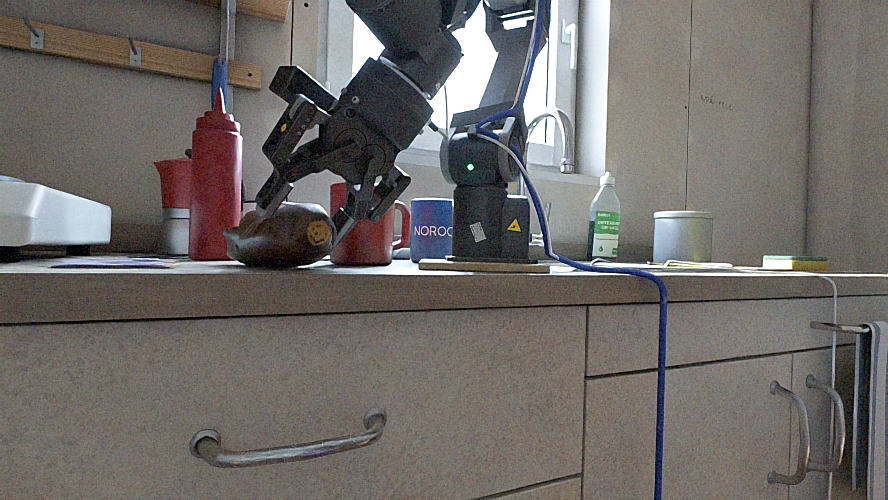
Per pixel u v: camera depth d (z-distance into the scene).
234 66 0.845
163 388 0.319
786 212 1.684
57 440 0.293
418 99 0.384
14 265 0.340
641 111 1.344
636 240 1.341
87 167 0.766
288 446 0.317
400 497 0.398
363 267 0.486
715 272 0.658
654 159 1.371
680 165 1.423
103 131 0.775
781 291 0.626
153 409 0.316
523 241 0.512
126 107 0.789
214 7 0.847
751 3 1.575
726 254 1.529
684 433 0.563
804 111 1.729
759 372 0.631
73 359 0.296
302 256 0.388
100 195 0.774
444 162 0.521
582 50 1.378
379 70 0.376
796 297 0.683
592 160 1.327
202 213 0.525
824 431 0.709
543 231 0.519
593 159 1.323
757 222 1.605
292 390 0.357
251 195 0.878
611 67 1.289
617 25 1.297
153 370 0.316
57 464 0.293
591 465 0.496
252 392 0.344
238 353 0.339
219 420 0.334
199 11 0.836
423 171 1.037
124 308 0.296
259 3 0.824
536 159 1.303
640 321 0.527
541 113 0.927
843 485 0.737
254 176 0.880
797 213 1.716
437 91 0.407
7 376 0.282
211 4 0.832
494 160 0.497
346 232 0.452
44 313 0.278
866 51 1.595
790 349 0.665
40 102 0.738
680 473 0.561
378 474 0.389
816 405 0.698
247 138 0.874
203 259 0.527
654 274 0.539
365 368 0.383
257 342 0.345
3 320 0.269
